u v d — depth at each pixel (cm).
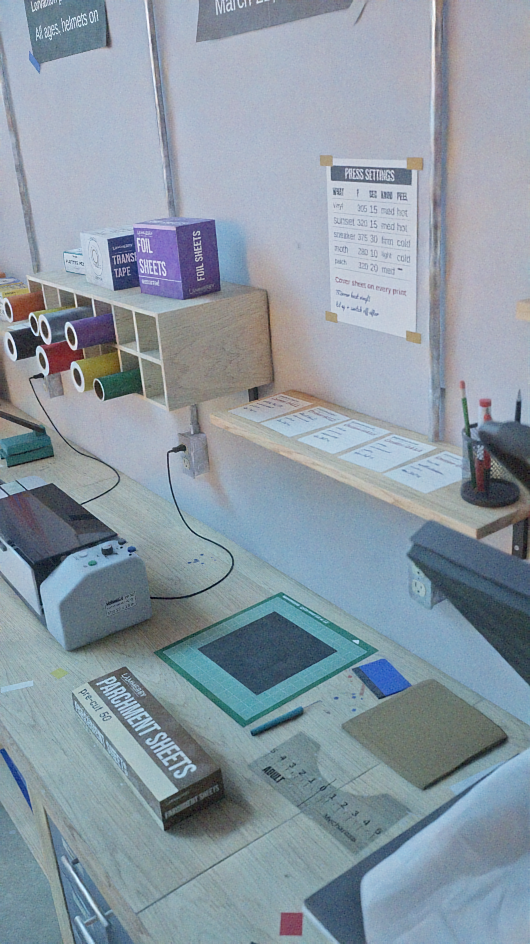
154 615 185.0
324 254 154.4
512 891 94.7
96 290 183.5
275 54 149.7
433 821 107.8
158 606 188.2
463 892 94.8
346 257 149.5
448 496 122.9
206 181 178.6
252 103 158.8
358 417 155.7
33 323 190.5
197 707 155.6
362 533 169.2
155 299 170.3
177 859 124.4
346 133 141.0
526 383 125.5
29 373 305.4
